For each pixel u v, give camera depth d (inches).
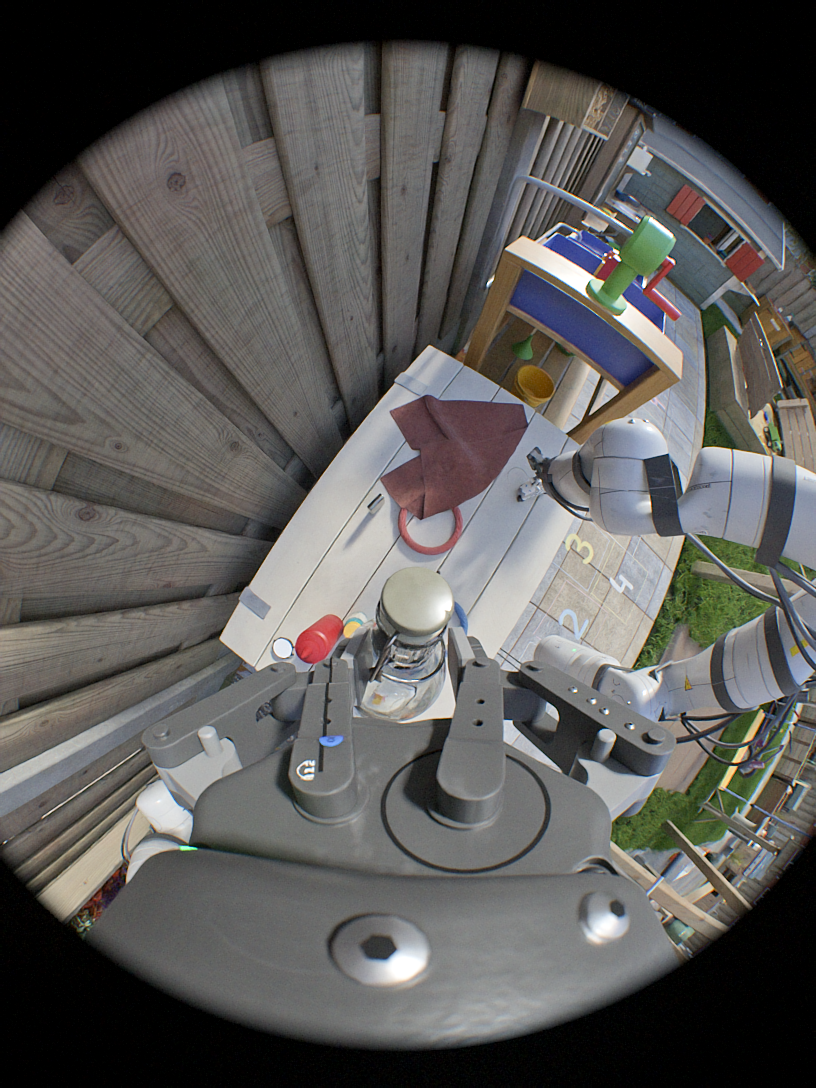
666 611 44.98
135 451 9.52
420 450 23.76
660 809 40.29
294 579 23.08
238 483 19.04
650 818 39.81
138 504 12.42
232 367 11.92
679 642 44.39
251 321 10.77
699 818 37.63
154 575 15.06
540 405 39.37
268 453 22.36
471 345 25.44
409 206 11.28
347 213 9.09
